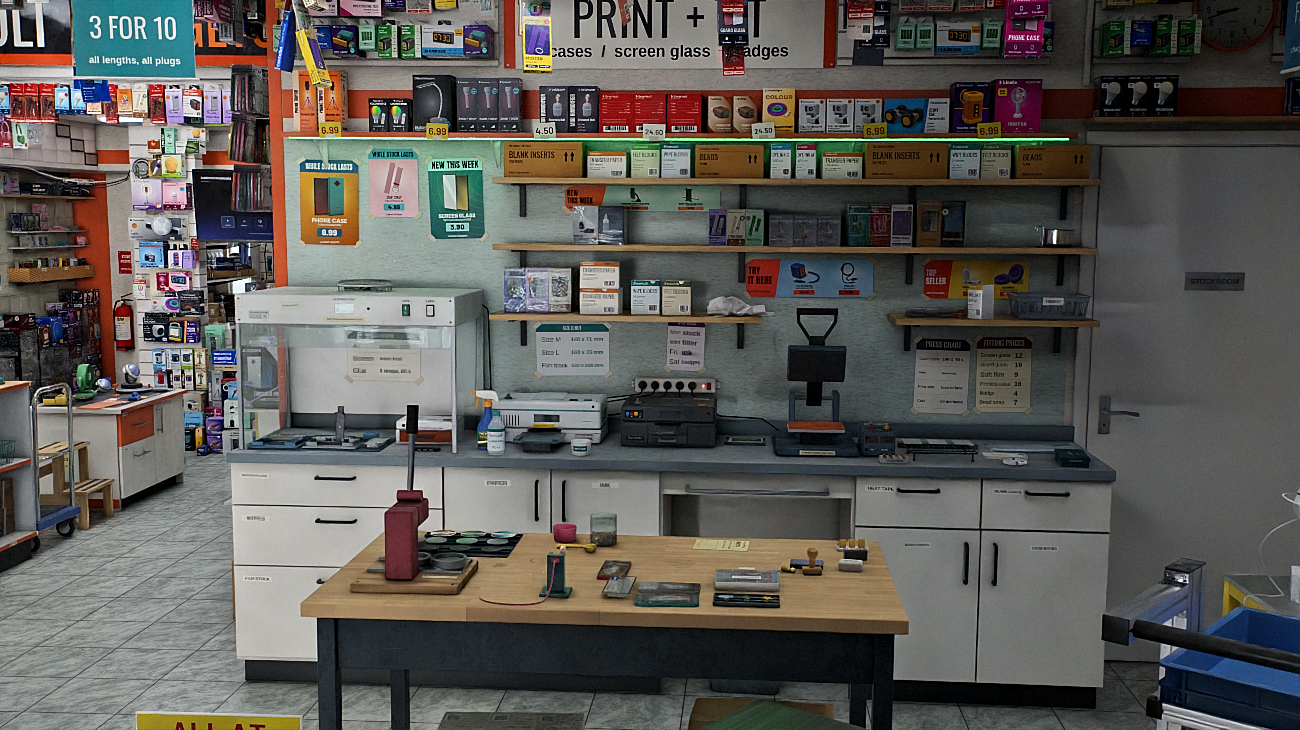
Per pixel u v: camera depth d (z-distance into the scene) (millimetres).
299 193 5193
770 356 5133
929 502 4574
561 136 4918
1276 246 4944
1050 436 5075
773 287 5096
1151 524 5106
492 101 4953
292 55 3972
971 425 5093
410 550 3070
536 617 2941
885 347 5095
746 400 5162
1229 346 5001
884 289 5068
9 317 10253
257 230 9807
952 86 4866
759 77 5005
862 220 4833
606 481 4652
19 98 6366
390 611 2965
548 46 3848
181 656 5180
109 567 6466
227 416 9423
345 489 4727
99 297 11488
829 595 3059
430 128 4950
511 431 4942
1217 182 4931
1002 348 5061
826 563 3340
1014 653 4618
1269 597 3635
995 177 4822
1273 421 5024
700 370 5158
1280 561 5087
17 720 4540
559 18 5028
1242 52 4866
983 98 4817
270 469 4739
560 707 4656
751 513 5198
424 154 5137
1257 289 4968
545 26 3858
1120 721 4579
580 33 5029
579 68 5046
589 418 4913
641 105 4899
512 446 4876
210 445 9499
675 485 4655
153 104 6320
